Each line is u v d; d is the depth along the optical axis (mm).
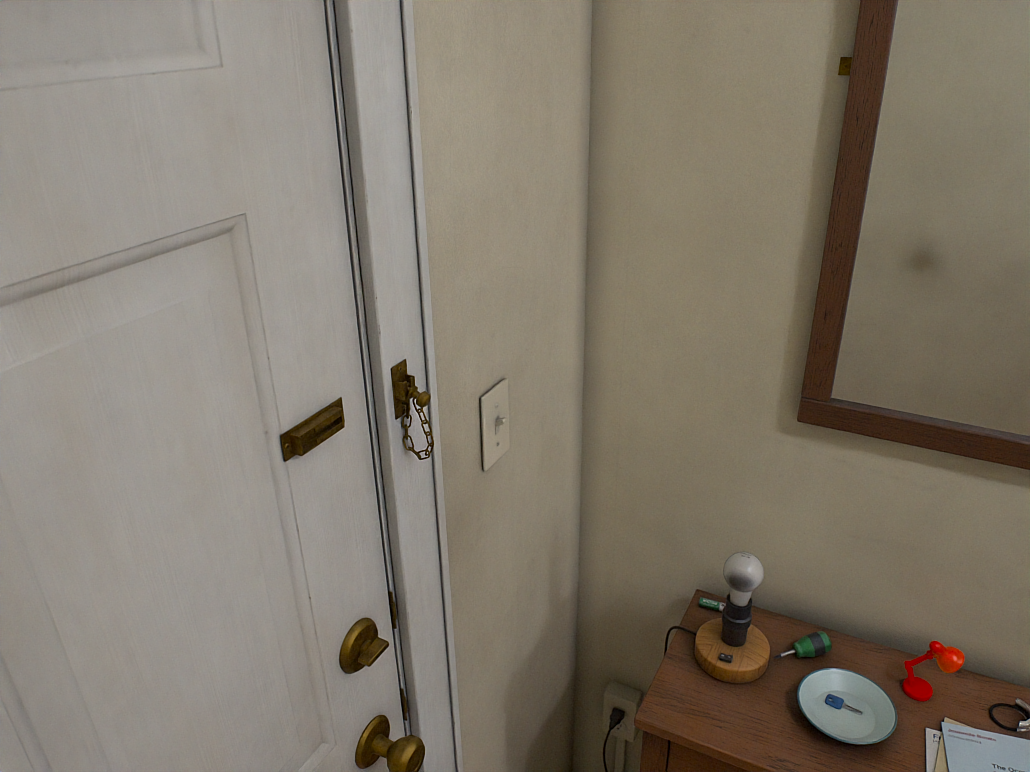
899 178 982
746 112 1051
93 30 477
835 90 989
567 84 1069
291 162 643
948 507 1134
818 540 1257
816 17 966
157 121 524
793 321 1135
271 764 778
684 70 1066
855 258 1047
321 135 668
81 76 472
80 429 520
